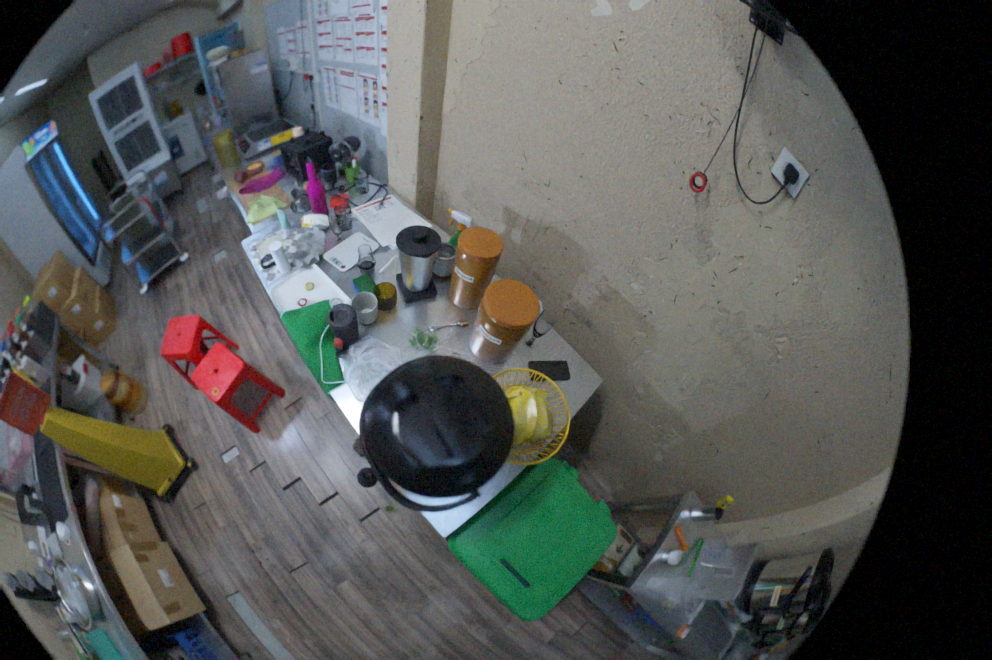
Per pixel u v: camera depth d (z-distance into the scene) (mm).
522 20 490
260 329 1909
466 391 516
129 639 309
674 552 608
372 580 1242
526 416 779
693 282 616
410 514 1433
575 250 936
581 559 724
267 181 1443
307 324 983
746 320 499
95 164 2178
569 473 875
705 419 746
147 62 1572
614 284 873
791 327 362
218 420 1591
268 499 1407
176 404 1605
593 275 929
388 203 1322
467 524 813
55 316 969
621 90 467
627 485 1311
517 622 1118
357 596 1188
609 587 1023
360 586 1220
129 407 1415
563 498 829
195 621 822
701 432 778
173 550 1139
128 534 814
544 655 979
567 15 393
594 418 1315
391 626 1108
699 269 580
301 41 1251
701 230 522
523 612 648
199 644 734
